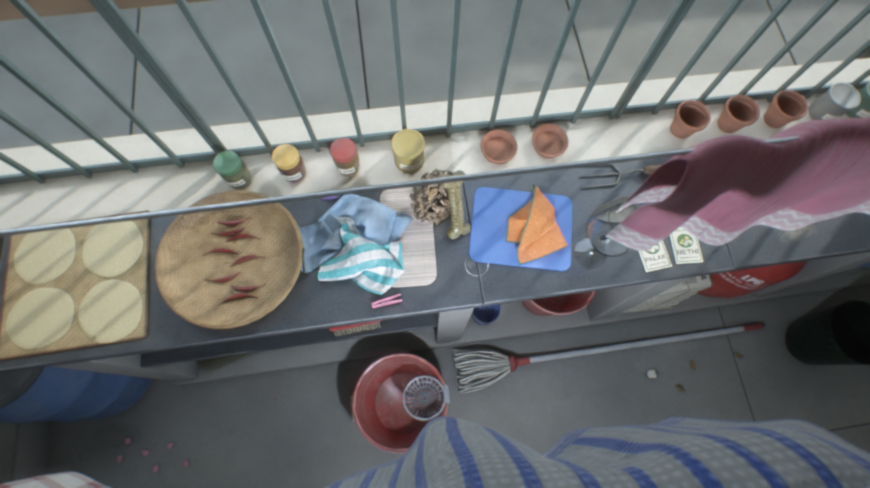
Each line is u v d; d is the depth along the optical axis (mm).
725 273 1801
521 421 1949
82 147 1268
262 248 1194
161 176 1250
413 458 332
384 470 362
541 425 1947
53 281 1152
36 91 926
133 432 1886
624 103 1281
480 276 1197
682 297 1880
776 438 224
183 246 1189
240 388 1951
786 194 337
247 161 1272
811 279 1843
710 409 1988
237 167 1163
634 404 1984
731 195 341
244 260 1183
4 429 1682
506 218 1243
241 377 1964
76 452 1856
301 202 1241
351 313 1157
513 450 253
